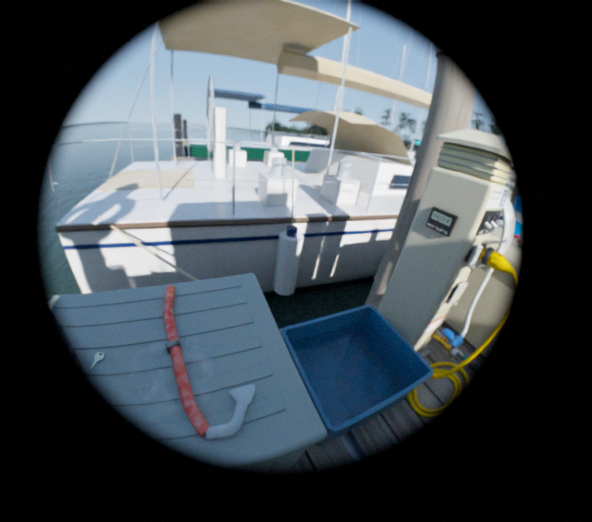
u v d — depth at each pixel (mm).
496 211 618
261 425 318
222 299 578
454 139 628
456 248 672
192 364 403
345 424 509
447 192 688
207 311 534
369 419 678
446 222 690
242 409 323
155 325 473
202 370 395
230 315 531
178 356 393
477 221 603
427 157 1008
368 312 955
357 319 954
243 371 402
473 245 651
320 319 855
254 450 280
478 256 693
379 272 1393
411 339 854
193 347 438
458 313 1068
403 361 773
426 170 1025
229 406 341
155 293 562
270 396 365
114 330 440
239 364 417
